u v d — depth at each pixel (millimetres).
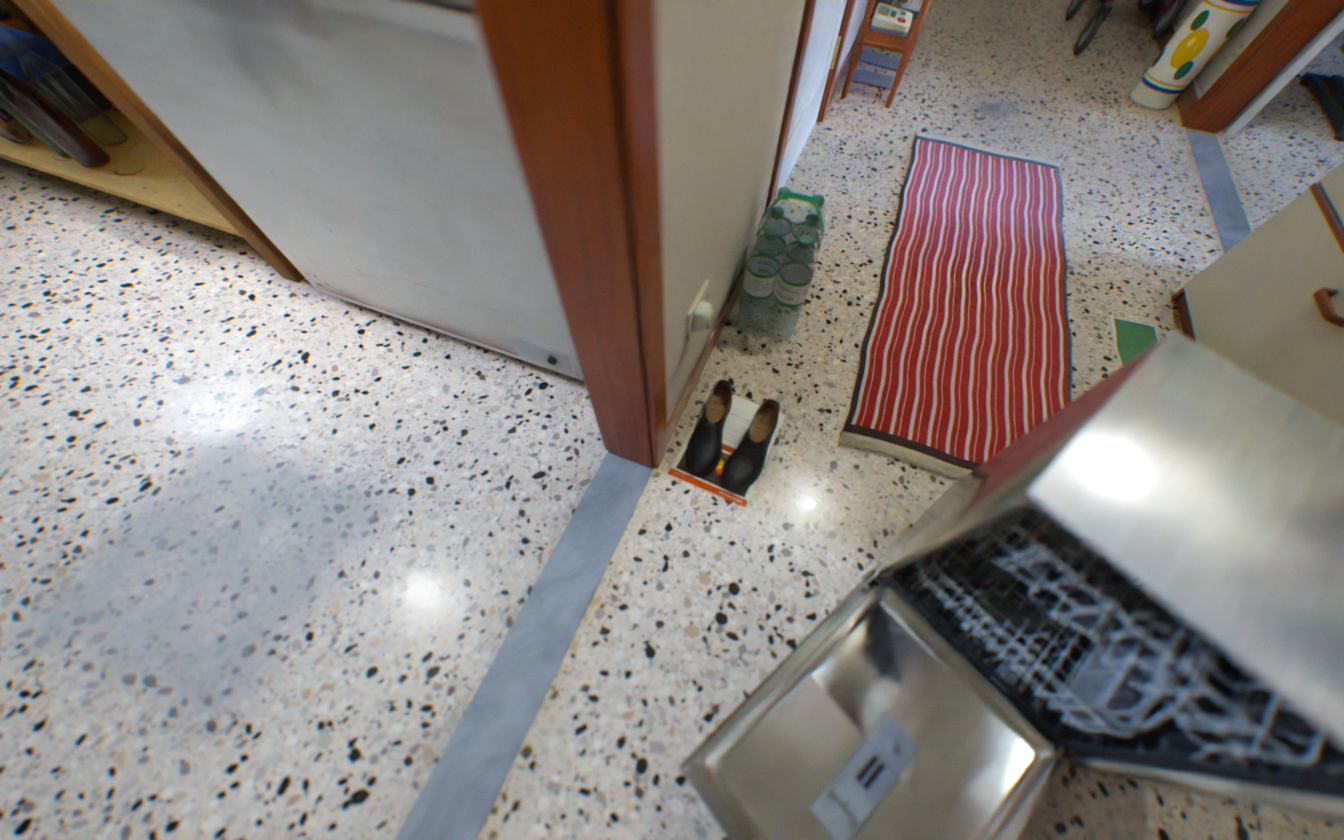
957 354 1342
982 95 2158
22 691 838
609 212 513
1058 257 1578
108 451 1075
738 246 1196
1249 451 527
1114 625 784
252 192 999
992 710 772
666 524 1052
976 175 1812
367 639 907
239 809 771
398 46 598
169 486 1040
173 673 863
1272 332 1132
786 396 1246
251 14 634
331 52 640
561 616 943
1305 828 828
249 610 922
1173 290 1537
